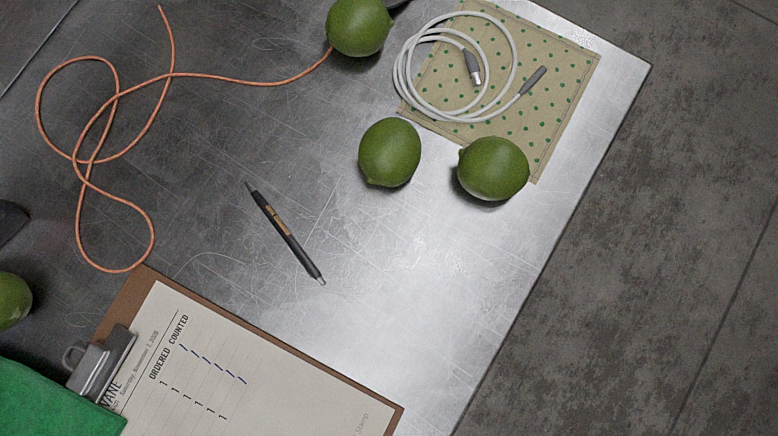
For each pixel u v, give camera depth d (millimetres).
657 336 1258
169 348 399
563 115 434
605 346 1256
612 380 1239
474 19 454
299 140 436
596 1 1448
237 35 457
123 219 425
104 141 439
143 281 411
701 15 1433
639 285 1284
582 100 438
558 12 1443
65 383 396
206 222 423
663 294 1278
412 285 409
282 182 428
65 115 445
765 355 1242
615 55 446
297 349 401
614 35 1425
